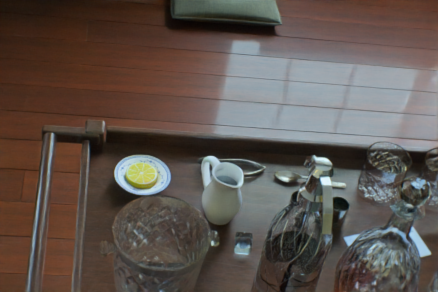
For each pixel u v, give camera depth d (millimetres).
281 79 2917
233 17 3043
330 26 3173
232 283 1414
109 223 1464
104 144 1592
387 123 2840
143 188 1514
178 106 2745
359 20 3227
